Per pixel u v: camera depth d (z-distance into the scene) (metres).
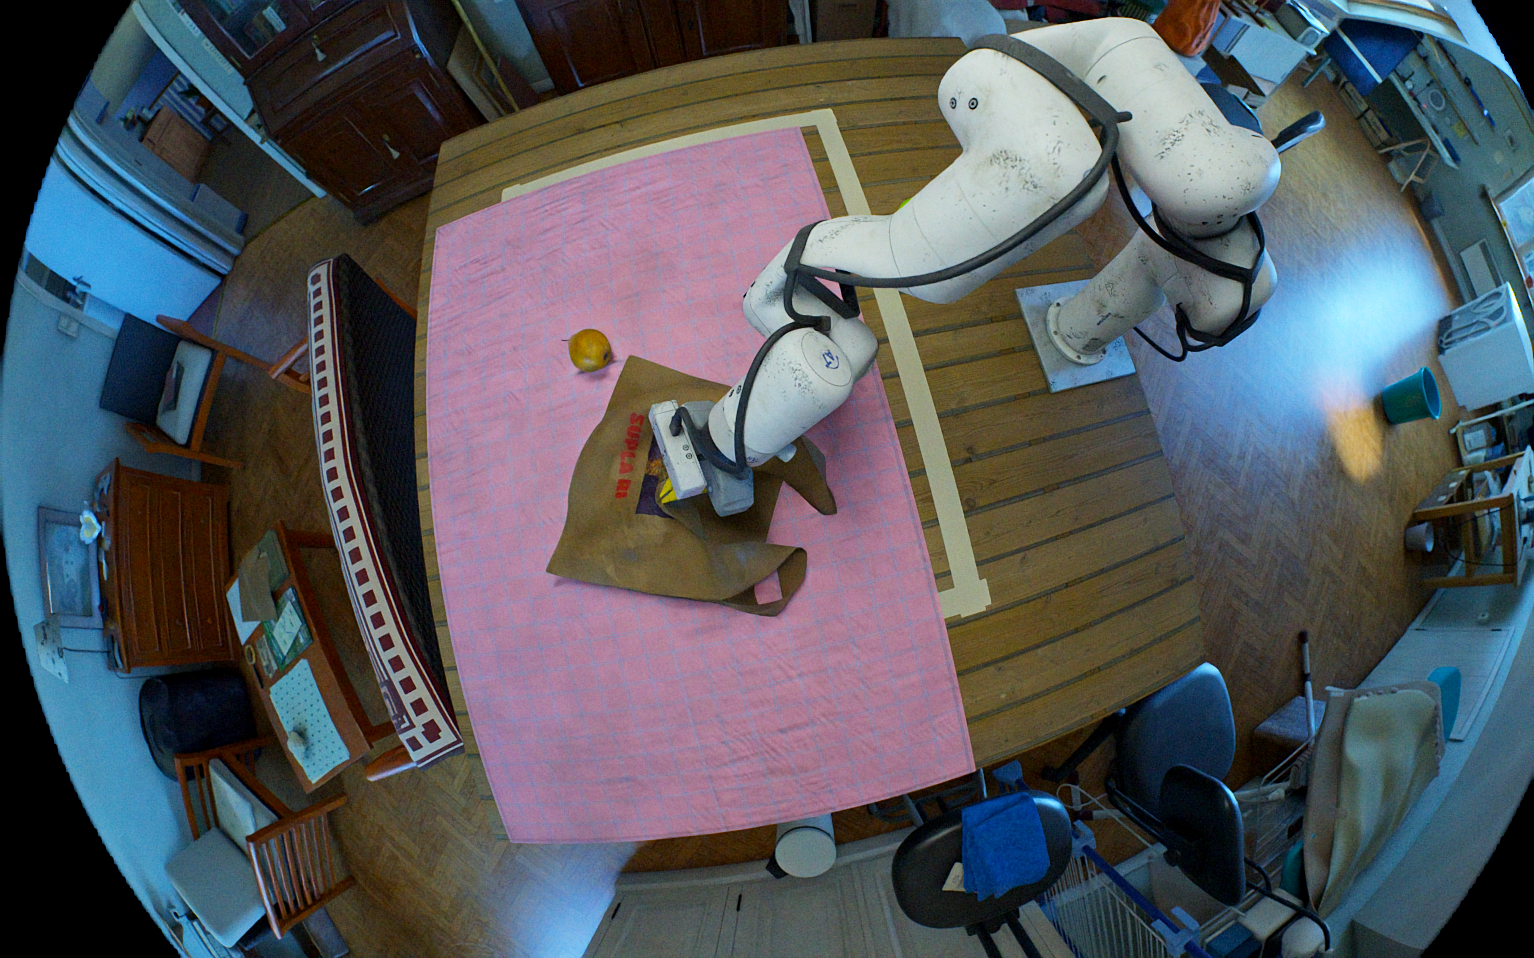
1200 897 0.829
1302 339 1.728
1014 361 0.730
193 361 1.172
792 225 0.771
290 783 1.223
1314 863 0.482
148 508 0.954
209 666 1.265
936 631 0.648
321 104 1.086
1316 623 1.448
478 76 1.488
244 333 1.663
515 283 0.747
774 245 0.762
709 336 0.729
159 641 0.858
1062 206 0.241
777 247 0.761
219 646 1.199
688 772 0.602
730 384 0.714
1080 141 0.230
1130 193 1.841
